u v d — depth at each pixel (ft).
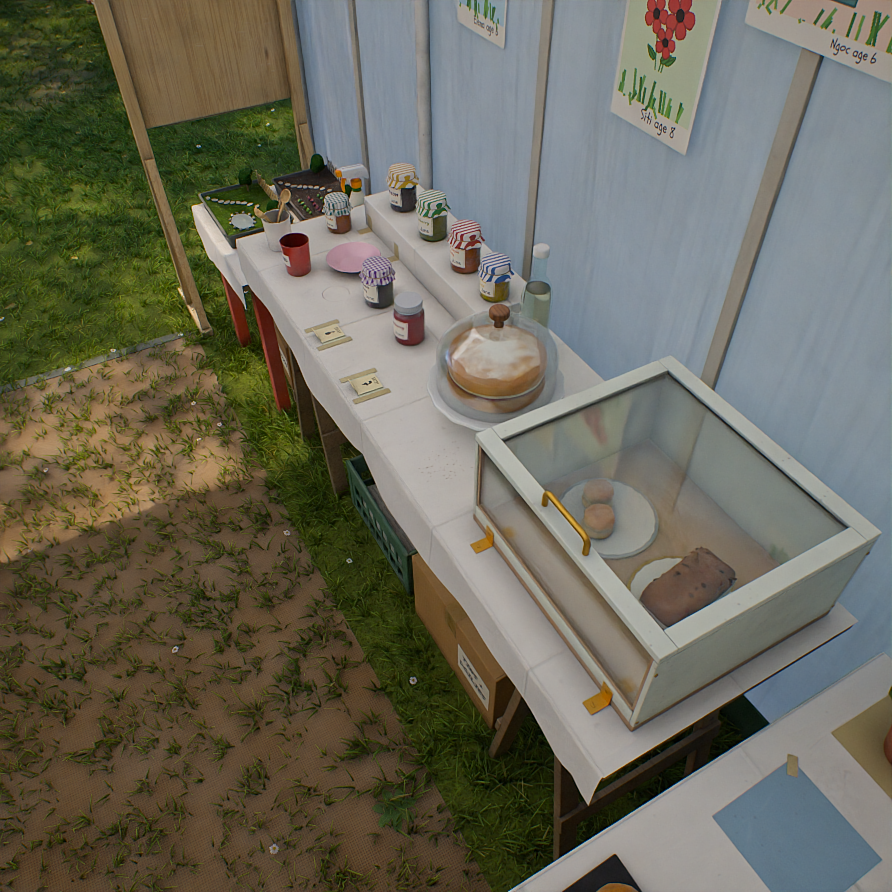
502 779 5.820
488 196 6.416
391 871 5.380
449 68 6.238
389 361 5.486
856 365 3.793
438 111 6.652
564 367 5.423
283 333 6.183
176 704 6.255
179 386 8.960
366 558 7.248
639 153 4.631
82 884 5.345
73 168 12.794
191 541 7.397
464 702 6.248
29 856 5.473
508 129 5.770
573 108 5.047
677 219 4.561
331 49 8.346
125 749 5.999
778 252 3.983
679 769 5.861
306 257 6.144
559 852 5.161
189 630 6.724
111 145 13.380
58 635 6.702
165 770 5.882
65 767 5.904
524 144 5.662
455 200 6.986
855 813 3.338
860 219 3.490
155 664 6.503
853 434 3.964
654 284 4.956
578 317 5.900
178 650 6.592
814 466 4.277
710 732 5.266
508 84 5.557
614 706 3.649
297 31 8.879
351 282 6.176
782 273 4.005
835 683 3.756
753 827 3.299
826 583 3.597
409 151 7.474
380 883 5.329
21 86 15.243
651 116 4.385
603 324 5.624
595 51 4.661
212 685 6.365
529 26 5.112
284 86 8.853
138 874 5.384
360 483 7.035
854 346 3.764
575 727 3.614
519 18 5.171
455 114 6.423
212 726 6.121
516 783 5.799
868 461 3.943
